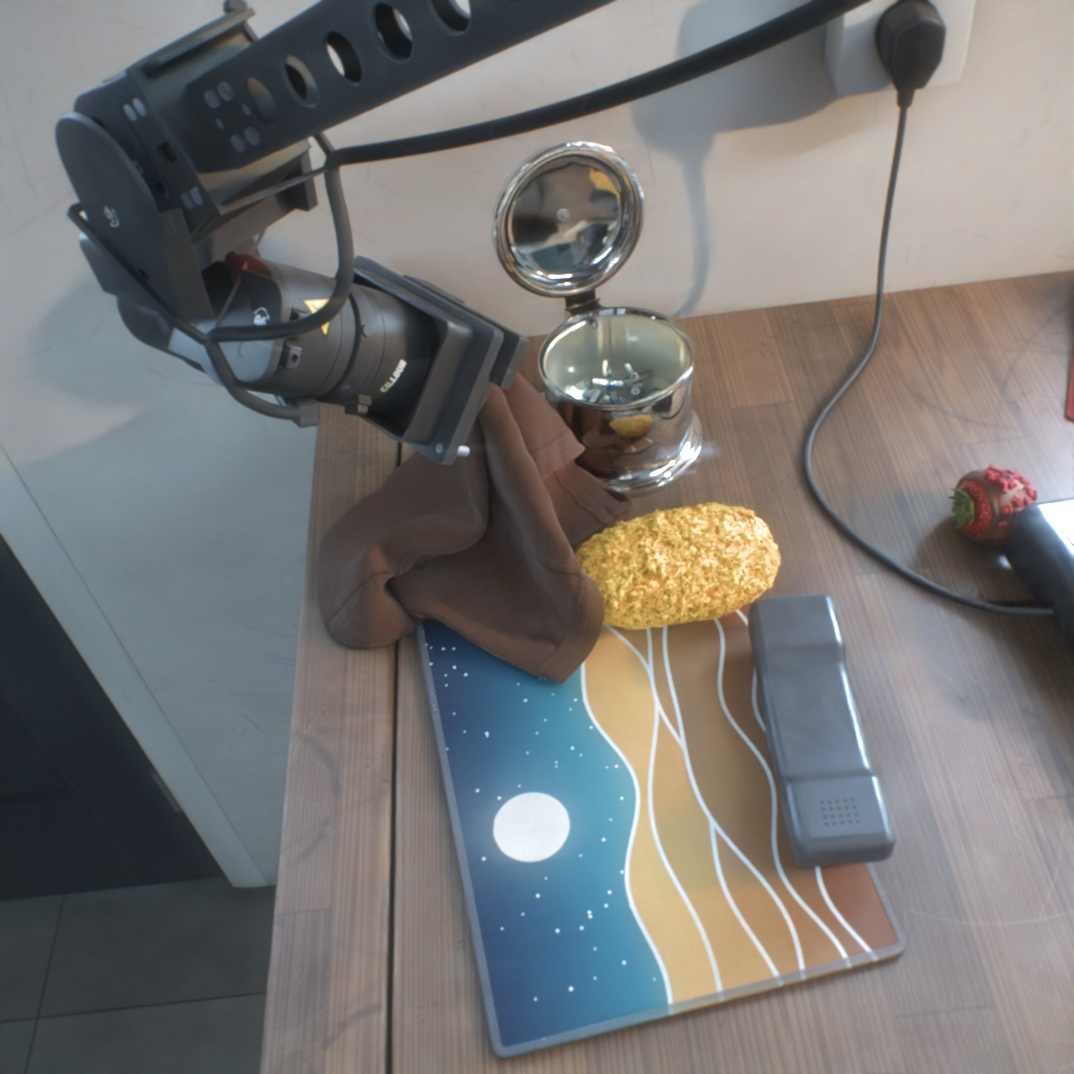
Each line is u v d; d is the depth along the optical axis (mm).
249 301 487
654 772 623
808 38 786
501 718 655
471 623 681
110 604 1157
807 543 725
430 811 624
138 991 1529
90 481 1034
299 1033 552
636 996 545
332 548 727
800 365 837
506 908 580
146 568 1123
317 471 810
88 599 1149
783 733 603
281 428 1005
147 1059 1469
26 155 806
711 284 928
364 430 834
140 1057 1471
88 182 444
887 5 726
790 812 566
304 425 527
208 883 1624
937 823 592
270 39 358
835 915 561
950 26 739
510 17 289
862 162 858
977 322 850
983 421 781
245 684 1270
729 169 855
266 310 480
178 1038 1483
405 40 365
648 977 550
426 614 699
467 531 690
